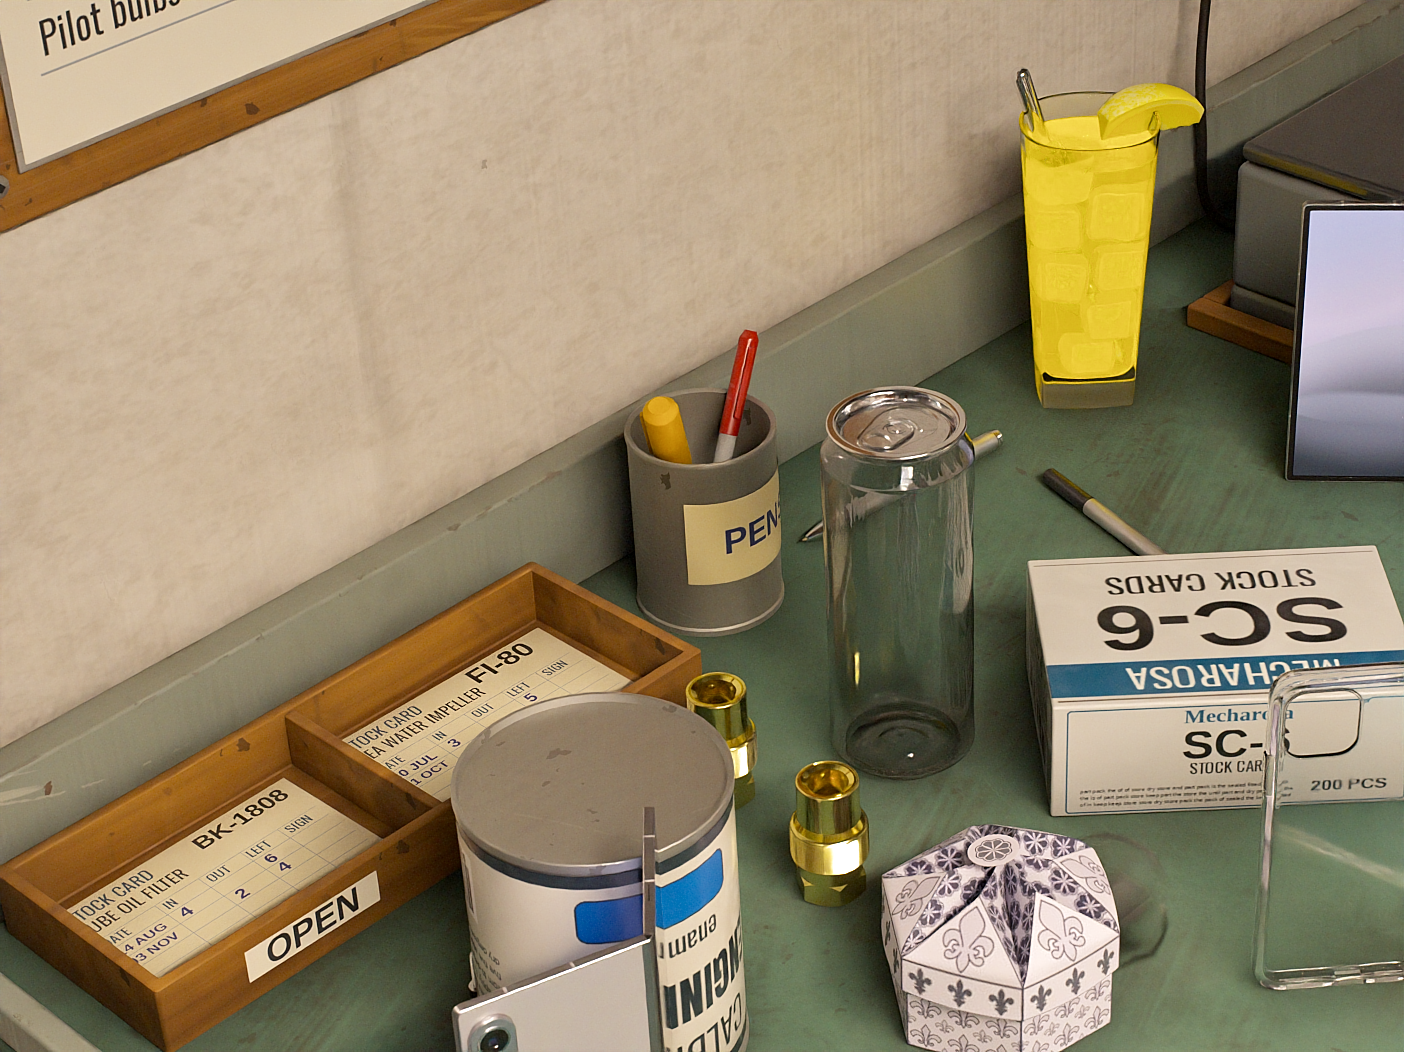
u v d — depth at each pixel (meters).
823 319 1.535
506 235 1.376
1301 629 1.295
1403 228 1.425
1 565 1.229
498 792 1.114
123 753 1.281
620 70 1.392
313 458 1.337
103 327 1.224
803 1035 1.181
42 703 1.272
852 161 1.542
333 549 1.367
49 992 1.227
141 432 1.259
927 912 1.153
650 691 1.334
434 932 1.246
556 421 1.447
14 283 1.183
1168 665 1.278
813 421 1.554
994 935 1.133
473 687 1.383
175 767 1.295
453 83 1.317
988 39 1.590
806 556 1.474
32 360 1.203
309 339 1.310
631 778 1.117
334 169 1.285
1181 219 1.744
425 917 1.255
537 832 1.093
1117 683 1.269
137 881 1.275
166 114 1.188
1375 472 1.501
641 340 1.472
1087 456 1.540
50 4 1.127
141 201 1.215
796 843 1.233
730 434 1.414
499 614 1.409
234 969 1.200
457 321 1.373
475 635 1.402
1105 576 1.338
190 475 1.287
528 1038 0.988
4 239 1.172
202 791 1.307
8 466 1.214
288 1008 1.211
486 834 1.093
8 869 1.241
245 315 1.277
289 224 1.277
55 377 1.215
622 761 1.126
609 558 1.473
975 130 1.610
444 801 1.265
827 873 1.232
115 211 1.207
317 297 1.304
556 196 1.391
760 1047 1.176
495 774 1.124
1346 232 1.430
